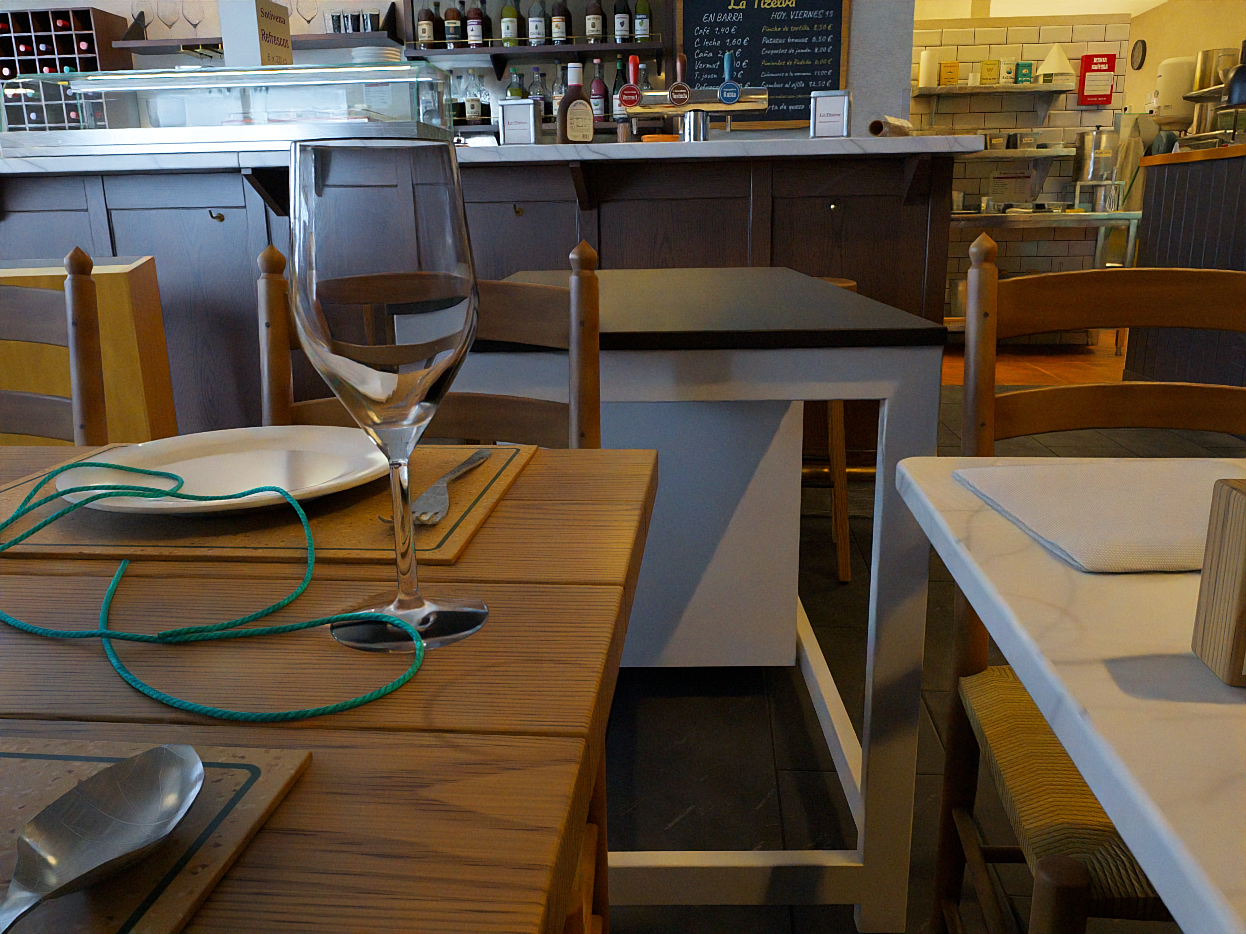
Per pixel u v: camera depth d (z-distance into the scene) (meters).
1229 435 4.009
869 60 4.838
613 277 1.924
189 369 3.078
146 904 0.248
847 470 2.792
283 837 0.282
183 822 0.282
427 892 0.258
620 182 2.808
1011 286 1.007
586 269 0.979
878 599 1.127
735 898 1.231
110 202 2.954
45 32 4.860
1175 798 0.292
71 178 2.946
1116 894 0.710
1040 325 1.022
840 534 2.454
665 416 1.744
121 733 0.340
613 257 2.874
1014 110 6.363
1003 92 6.337
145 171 2.777
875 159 2.732
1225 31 8.579
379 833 0.283
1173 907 0.270
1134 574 0.470
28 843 0.256
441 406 1.035
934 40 6.298
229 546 0.520
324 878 0.264
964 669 1.042
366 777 0.311
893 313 1.178
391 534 0.535
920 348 1.053
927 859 1.430
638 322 1.126
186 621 0.434
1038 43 6.252
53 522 0.566
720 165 2.772
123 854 0.265
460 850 0.275
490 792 0.302
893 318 1.124
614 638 0.421
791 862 1.222
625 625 0.477
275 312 1.015
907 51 4.813
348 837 0.281
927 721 1.814
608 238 2.861
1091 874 0.724
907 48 4.809
